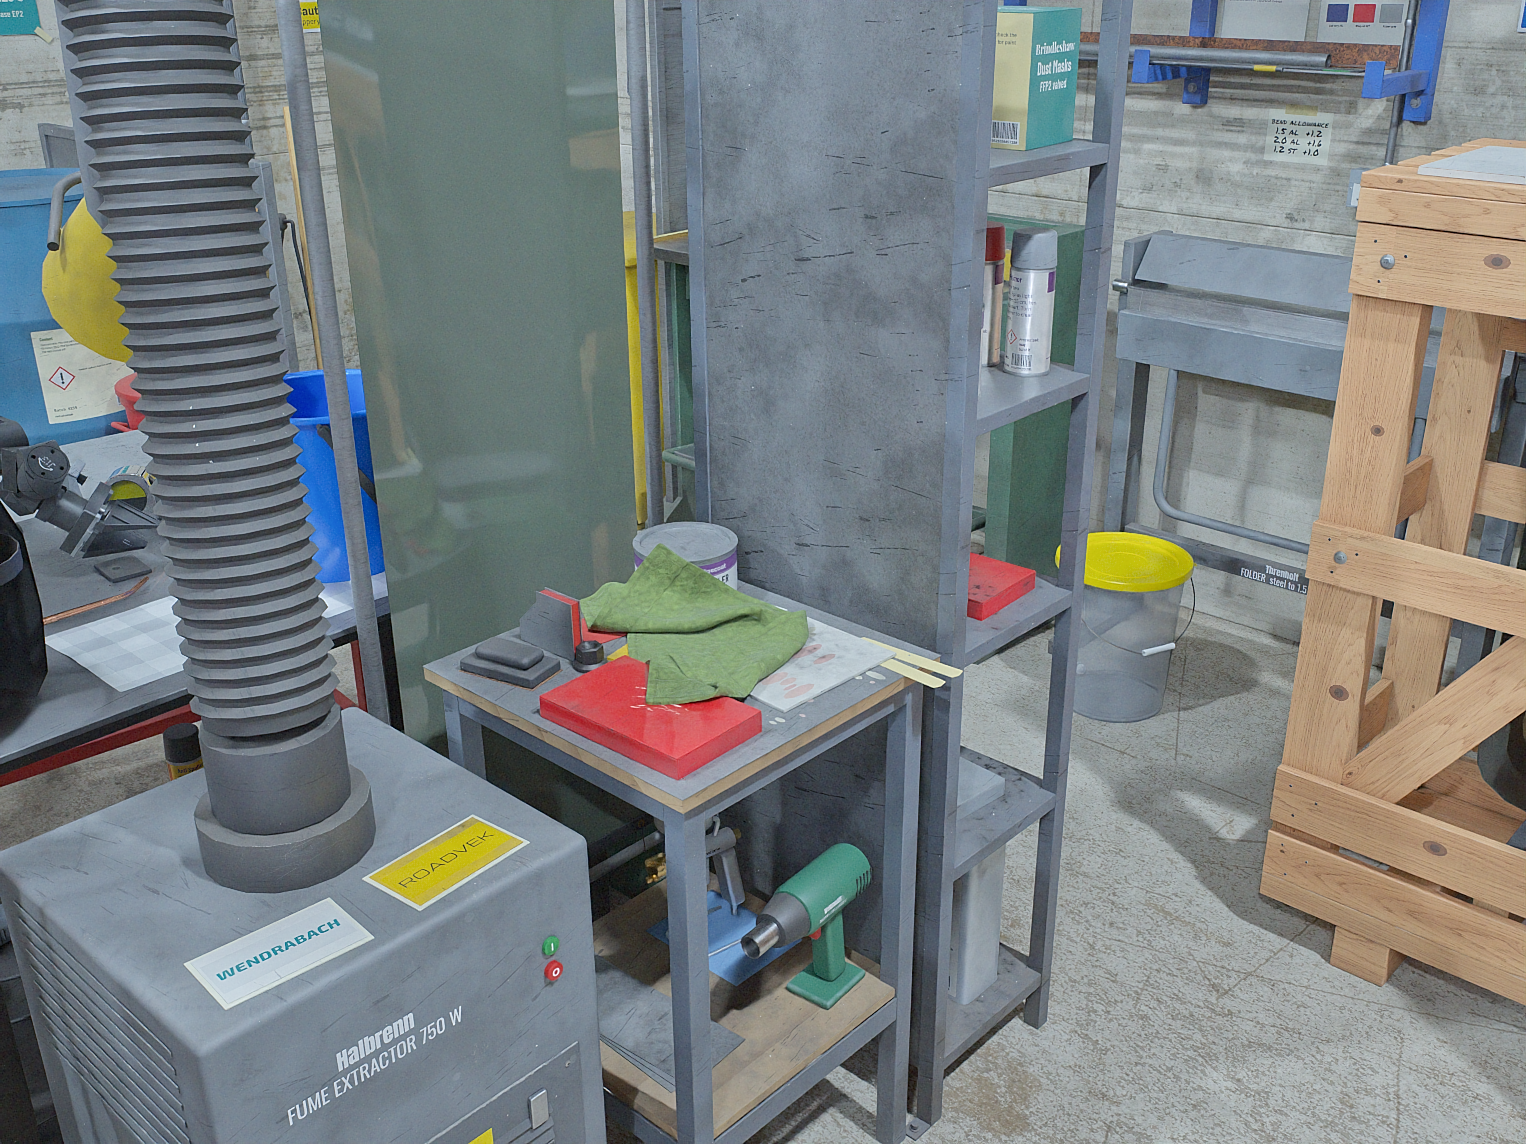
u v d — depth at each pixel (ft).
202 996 4.731
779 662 6.446
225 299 4.733
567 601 6.521
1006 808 7.752
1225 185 12.265
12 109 14.365
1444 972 8.941
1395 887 8.543
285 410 4.978
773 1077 6.710
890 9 5.911
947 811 7.045
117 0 4.436
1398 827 8.417
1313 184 11.770
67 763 10.161
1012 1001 8.158
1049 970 8.396
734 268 6.925
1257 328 11.339
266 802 5.163
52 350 12.253
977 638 6.923
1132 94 12.582
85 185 6.021
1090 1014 8.618
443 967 5.172
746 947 6.693
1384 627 12.471
